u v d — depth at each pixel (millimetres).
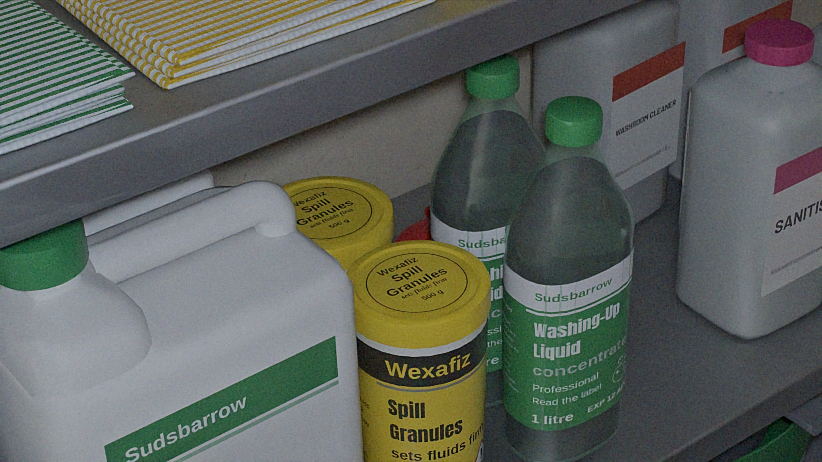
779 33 1030
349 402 839
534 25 747
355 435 856
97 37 707
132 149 632
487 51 735
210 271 802
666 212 1257
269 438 809
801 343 1106
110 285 752
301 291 788
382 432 919
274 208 816
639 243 1220
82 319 729
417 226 1186
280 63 680
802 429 1268
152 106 650
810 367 1083
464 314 868
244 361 773
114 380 732
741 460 1193
